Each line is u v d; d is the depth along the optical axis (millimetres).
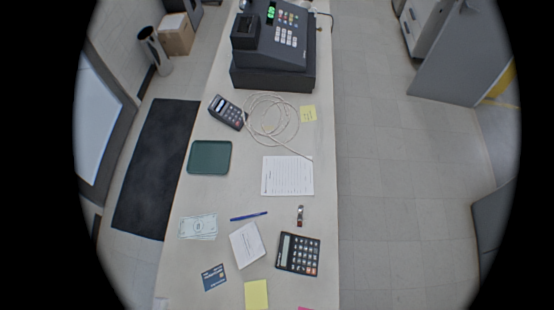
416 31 2234
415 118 2094
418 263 1502
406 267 1493
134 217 1597
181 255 681
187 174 812
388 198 1732
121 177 1750
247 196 781
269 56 862
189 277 652
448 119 2099
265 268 676
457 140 1988
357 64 2408
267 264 682
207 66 2356
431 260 1508
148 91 2192
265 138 890
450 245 1551
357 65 2401
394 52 2519
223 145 868
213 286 644
